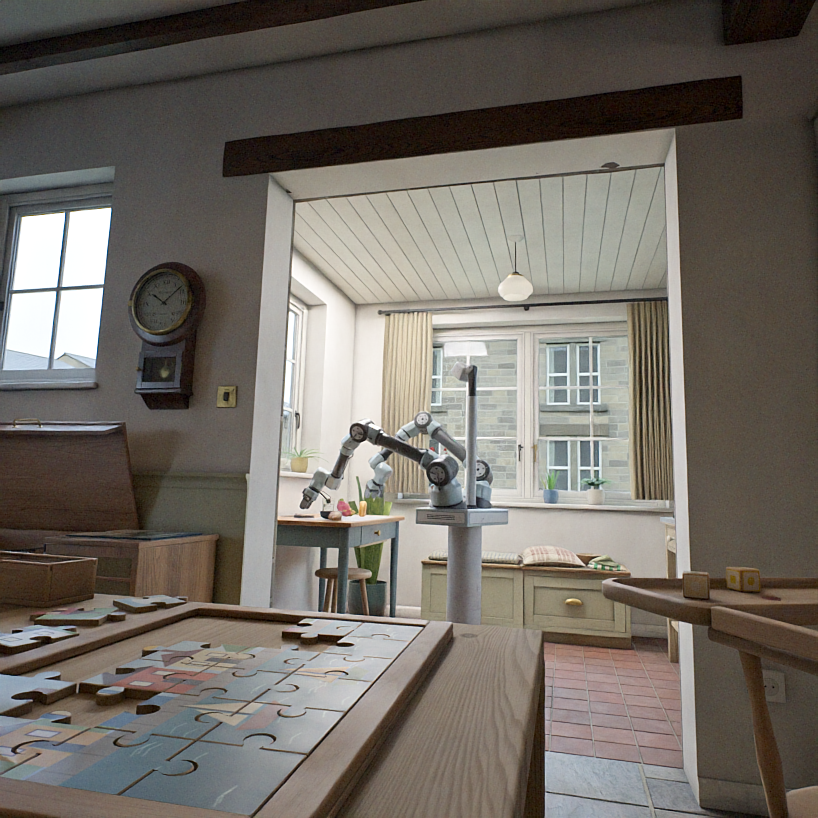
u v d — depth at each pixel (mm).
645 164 2373
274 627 573
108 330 2613
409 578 4516
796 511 1878
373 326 4872
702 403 1988
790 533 1874
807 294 1957
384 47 2474
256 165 2533
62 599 678
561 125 2234
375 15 2321
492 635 590
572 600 3774
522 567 3876
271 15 2232
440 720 364
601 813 1760
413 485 4518
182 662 429
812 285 1957
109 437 2350
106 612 613
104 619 597
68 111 2846
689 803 1834
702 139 2108
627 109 2182
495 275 4199
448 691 418
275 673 410
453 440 3451
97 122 2793
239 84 2626
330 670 420
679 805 1820
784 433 1917
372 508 4180
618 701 2741
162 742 294
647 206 3149
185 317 2401
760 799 1781
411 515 4579
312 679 399
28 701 344
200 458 2416
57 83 2770
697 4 2179
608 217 3285
